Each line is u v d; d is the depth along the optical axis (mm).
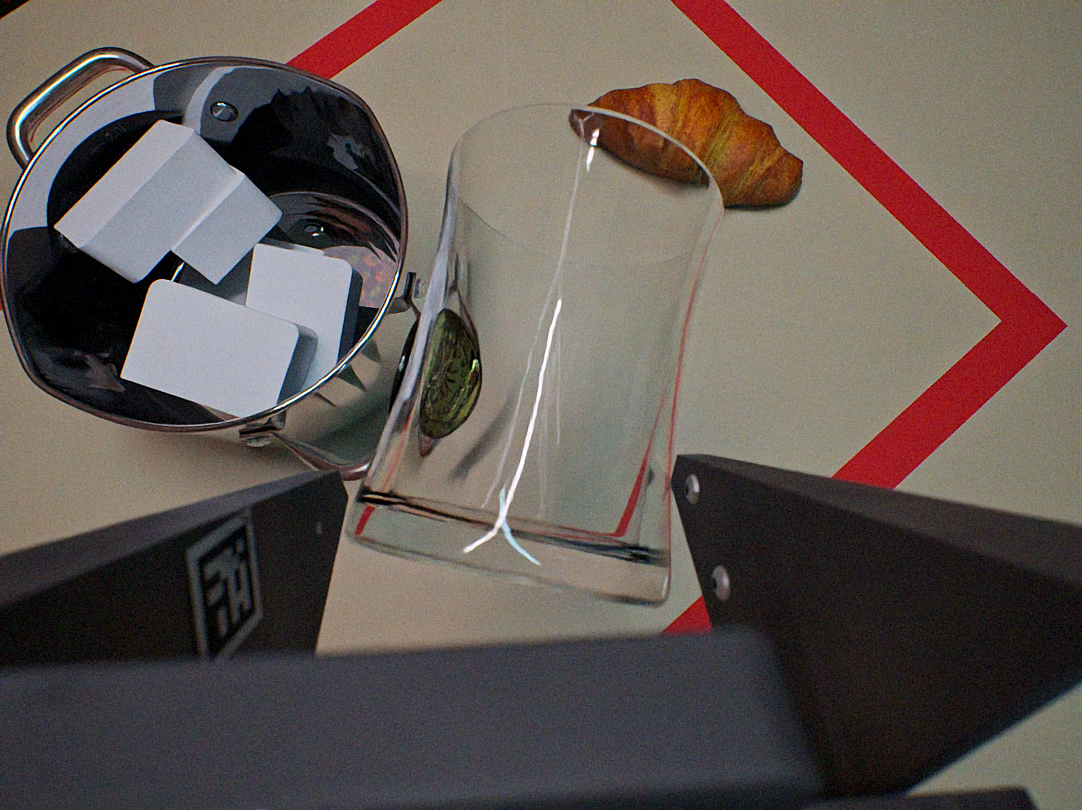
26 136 298
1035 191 394
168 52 407
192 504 88
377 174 336
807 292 379
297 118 322
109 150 303
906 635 56
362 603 341
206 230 291
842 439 362
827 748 72
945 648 51
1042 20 419
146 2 414
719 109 348
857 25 417
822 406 366
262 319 285
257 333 285
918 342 374
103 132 295
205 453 356
